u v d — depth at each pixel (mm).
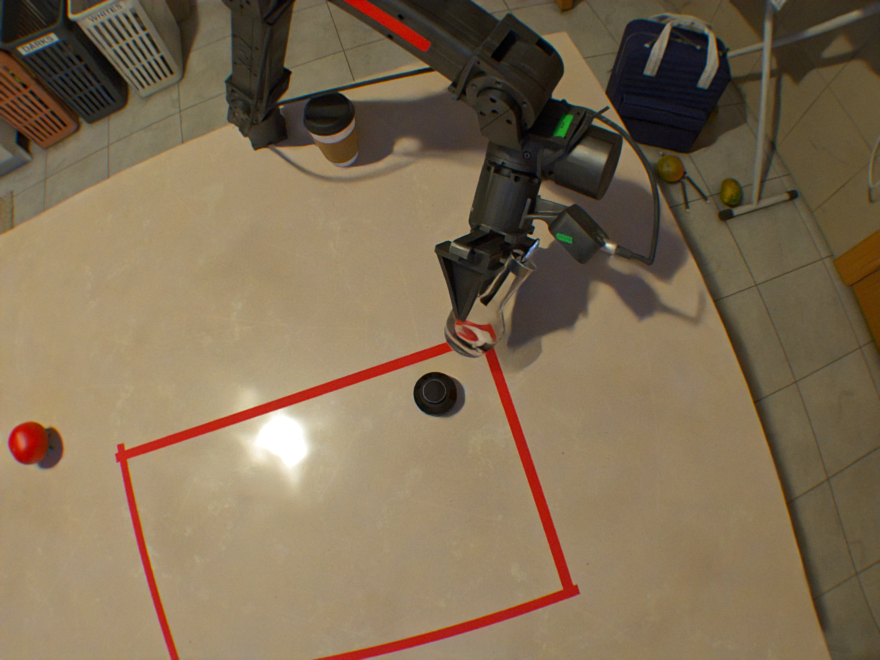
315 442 635
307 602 585
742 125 1536
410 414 639
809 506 1222
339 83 1627
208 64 1694
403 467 623
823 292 1377
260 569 597
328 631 575
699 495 596
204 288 693
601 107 741
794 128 1378
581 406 632
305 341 668
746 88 1526
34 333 692
